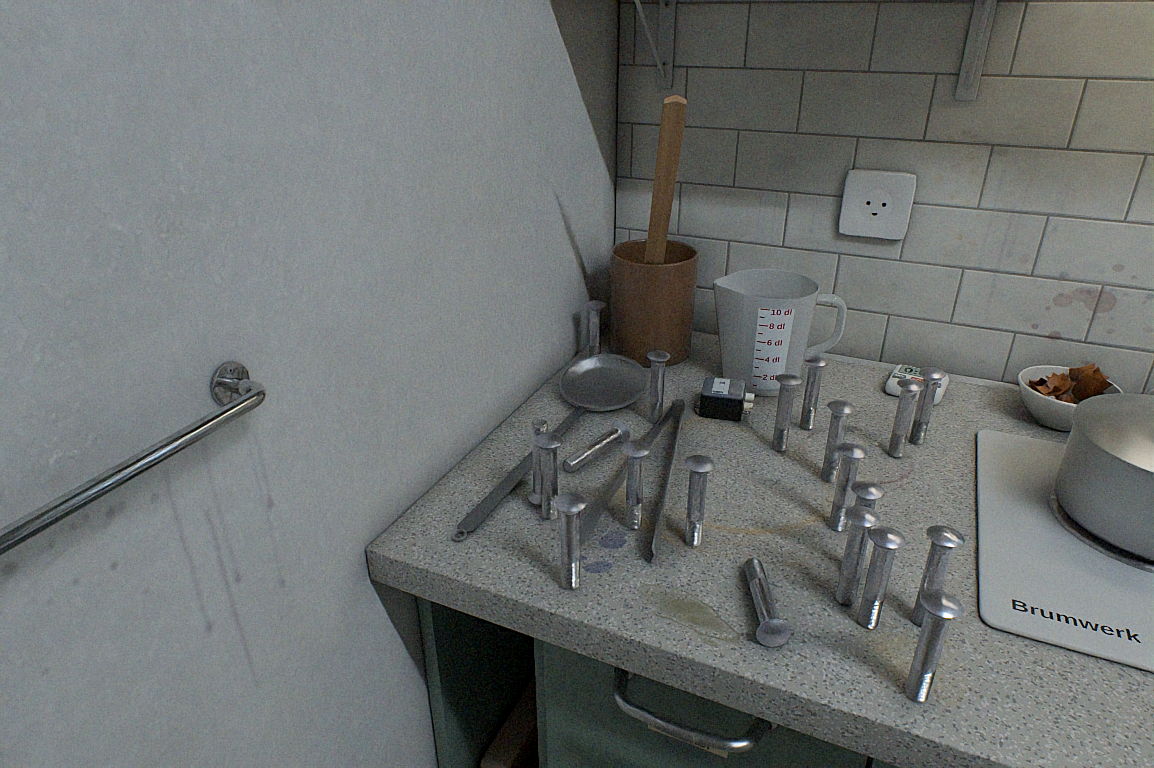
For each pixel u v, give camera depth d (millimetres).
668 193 858
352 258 619
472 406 846
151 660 512
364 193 618
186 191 469
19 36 370
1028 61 836
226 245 504
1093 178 855
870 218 965
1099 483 674
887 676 570
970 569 675
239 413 490
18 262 389
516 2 772
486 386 866
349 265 618
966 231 933
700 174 1043
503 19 756
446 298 757
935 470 816
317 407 615
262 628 605
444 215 727
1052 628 604
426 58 658
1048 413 871
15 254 387
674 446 827
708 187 1046
